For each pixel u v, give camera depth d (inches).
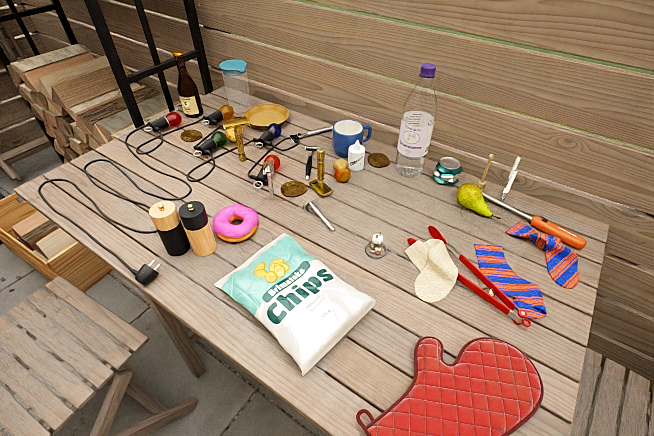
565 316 27.47
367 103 43.87
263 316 25.71
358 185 38.37
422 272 29.97
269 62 49.01
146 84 70.05
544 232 33.55
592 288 29.30
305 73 46.61
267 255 29.80
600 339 44.27
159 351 55.35
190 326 26.79
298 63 46.33
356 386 23.71
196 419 48.67
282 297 25.83
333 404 22.92
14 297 61.90
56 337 37.77
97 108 58.60
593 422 32.53
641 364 43.00
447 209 35.82
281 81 49.75
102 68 61.96
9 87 83.99
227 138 44.57
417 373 23.64
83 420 48.45
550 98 32.54
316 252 31.74
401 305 28.03
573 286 29.30
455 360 24.34
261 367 24.56
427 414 21.54
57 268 57.04
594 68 29.53
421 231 33.65
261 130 45.96
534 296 28.08
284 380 23.95
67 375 34.99
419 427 21.05
